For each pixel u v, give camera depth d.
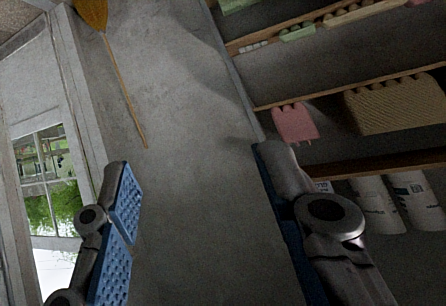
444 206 1.330
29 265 1.272
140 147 2.256
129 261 0.128
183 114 2.082
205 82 2.009
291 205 0.097
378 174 1.218
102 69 2.509
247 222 1.803
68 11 2.555
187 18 2.112
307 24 1.437
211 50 2.001
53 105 2.513
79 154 2.278
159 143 2.170
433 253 1.339
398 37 1.464
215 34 1.647
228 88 1.922
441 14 1.378
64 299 0.104
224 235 1.872
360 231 0.081
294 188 0.099
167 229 2.089
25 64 2.805
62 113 2.420
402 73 1.196
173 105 2.129
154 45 2.247
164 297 2.065
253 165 1.807
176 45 2.146
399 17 1.466
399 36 1.462
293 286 1.644
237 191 1.848
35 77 2.693
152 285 2.057
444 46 1.366
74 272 0.121
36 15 2.665
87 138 2.277
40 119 2.620
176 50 2.144
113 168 0.153
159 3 2.246
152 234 2.151
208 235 1.928
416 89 1.198
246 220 1.807
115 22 2.465
